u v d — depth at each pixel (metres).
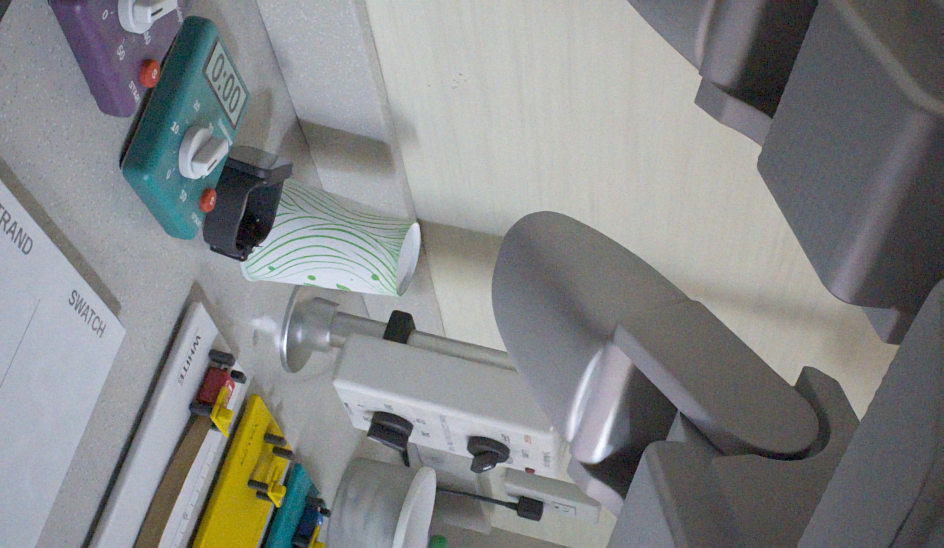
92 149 0.664
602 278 0.171
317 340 1.028
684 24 0.141
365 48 0.834
